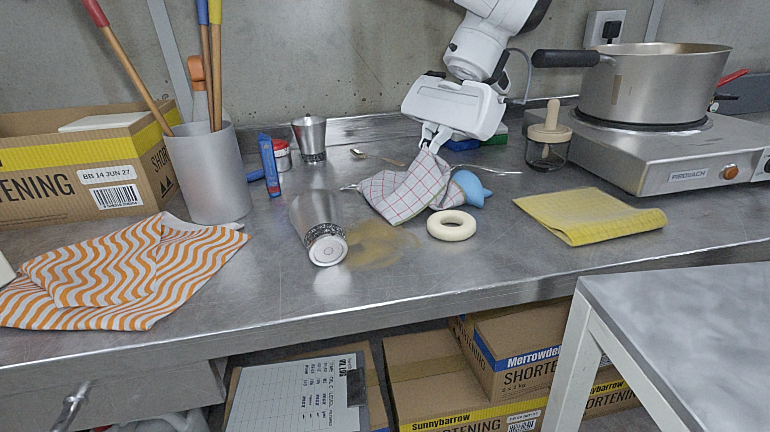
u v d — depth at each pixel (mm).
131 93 850
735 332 338
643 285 399
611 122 721
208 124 636
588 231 513
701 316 357
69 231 626
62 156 600
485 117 545
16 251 577
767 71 1138
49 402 445
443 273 474
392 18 879
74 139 593
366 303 432
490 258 497
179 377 465
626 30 997
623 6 966
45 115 778
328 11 848
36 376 387
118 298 457
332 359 969
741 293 381
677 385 295
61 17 764
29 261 499
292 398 876
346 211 638
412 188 603
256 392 895
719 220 551
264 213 647
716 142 628
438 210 604
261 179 787
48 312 432
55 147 593
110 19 781
